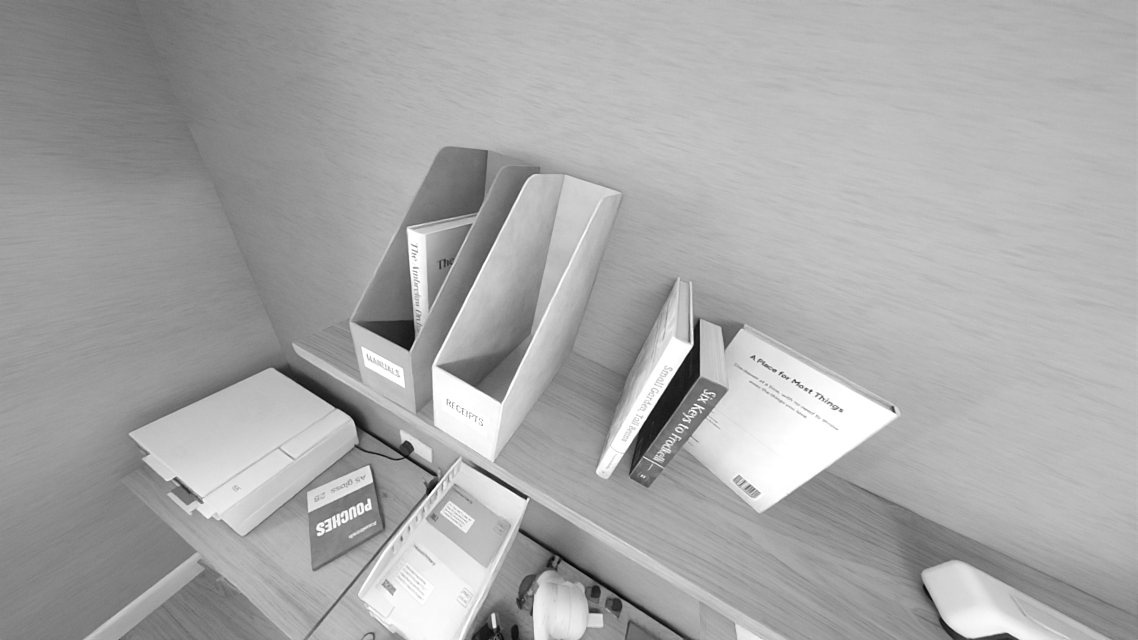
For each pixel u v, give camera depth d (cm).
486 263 31.6
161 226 75.1
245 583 74.0
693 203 36.9
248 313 99.7
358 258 69.3
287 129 59.5
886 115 27.4
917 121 26.8
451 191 39.6
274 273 89.2
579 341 54.0
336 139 55.5
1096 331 28.2
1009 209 27.0
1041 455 34.3
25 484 71.9
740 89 30.5
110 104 62.3
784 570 32.1
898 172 28.7
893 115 27.3
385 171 54.3
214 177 78.5
